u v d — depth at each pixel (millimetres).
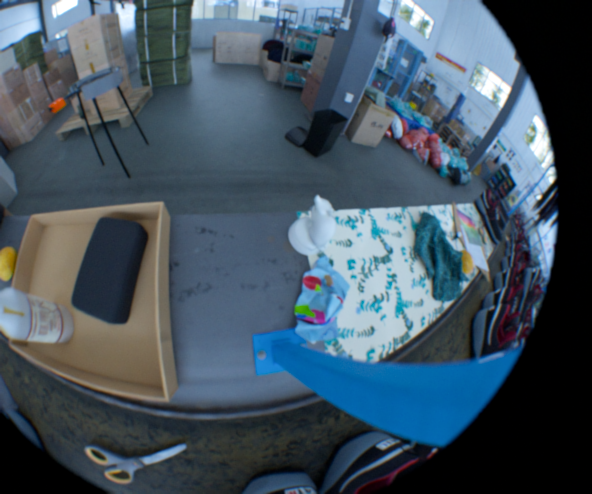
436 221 265
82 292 150
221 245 259
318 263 239
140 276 215
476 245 282
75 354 128
